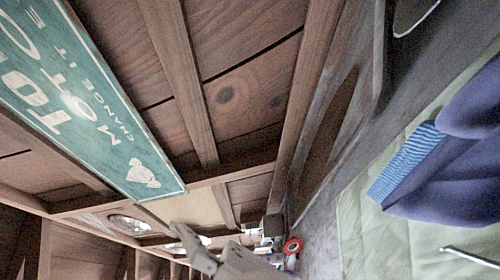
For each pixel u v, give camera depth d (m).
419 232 0.153
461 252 0.125
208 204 0.836
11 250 0.850
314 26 0.256
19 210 0.838
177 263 2.448
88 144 0.431
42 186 0.692
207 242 1.273
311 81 0.309
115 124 0.381
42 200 0.781
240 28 0.303
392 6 0.187
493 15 0.126
